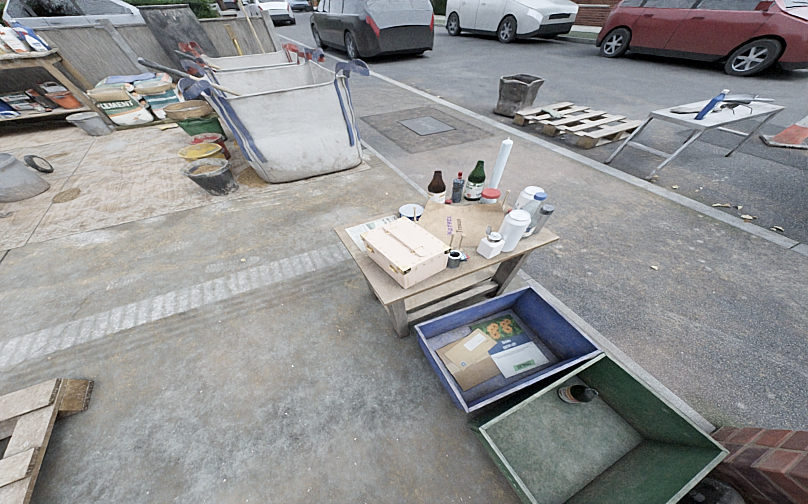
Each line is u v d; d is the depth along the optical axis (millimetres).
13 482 788
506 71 4936
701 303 1297
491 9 7336
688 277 1413
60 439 962
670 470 708
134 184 2266
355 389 1057
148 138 3007
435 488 841
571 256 1543
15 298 1428
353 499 828
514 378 1066
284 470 883
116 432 973
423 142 2747
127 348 1206
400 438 938
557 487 832
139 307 1365
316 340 1210
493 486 841
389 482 854
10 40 2604
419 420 975
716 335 1179
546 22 6770
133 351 1195
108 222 1887
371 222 927
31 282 1507
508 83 2928
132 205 2035
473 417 978
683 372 1071
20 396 949
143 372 1127
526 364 1096
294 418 990
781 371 1065
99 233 1809
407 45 5631
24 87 3245
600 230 1698
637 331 1202
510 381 1058
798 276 1399
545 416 969
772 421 946
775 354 1113
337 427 966
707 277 1410
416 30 5474
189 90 1418
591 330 1208
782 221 1716
